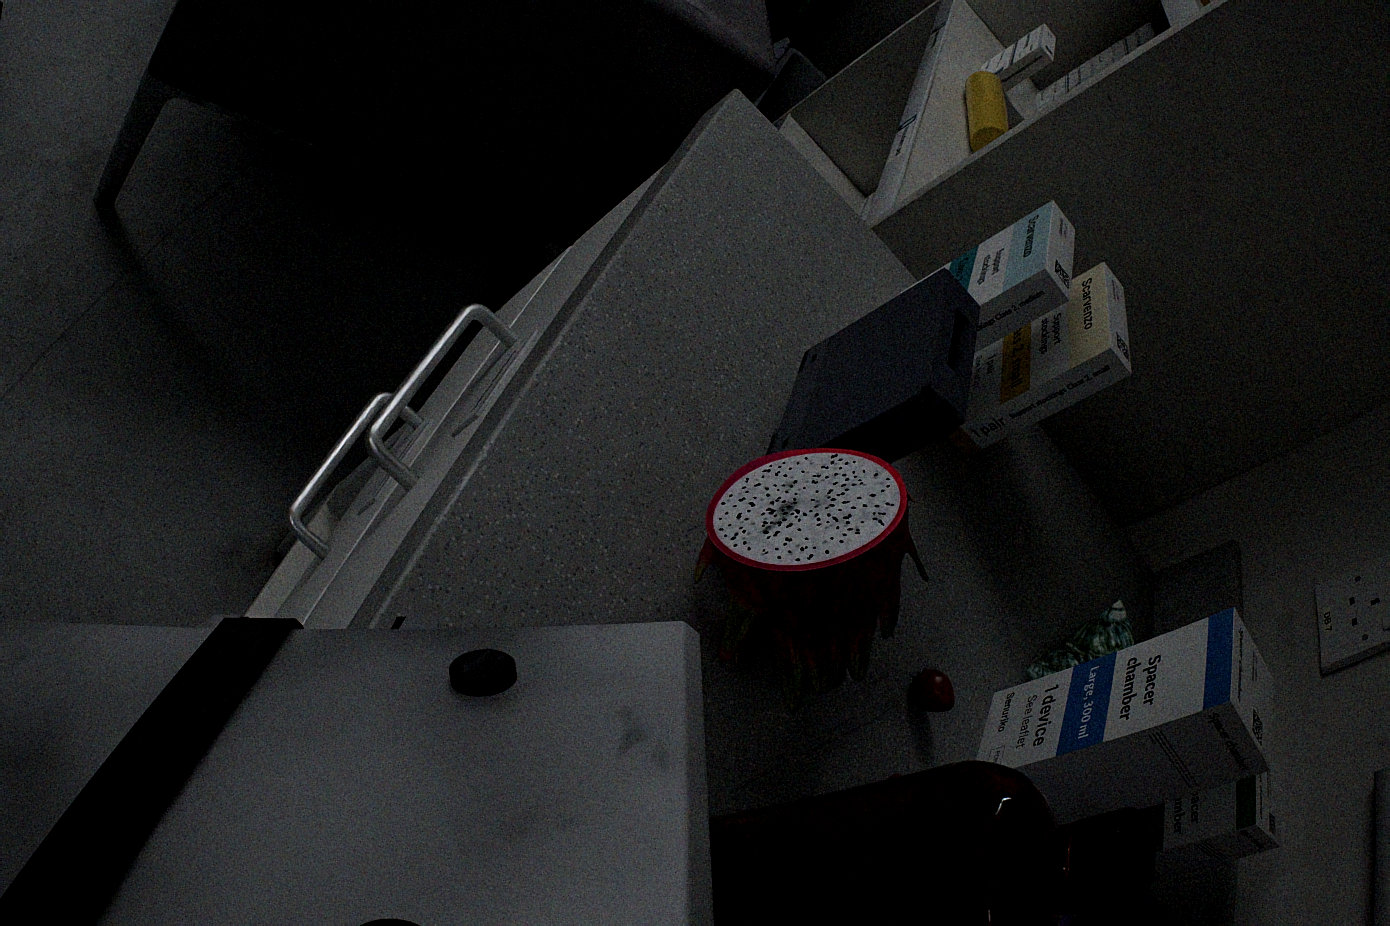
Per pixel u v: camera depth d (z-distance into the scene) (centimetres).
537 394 47.6
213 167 145.0
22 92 123.5
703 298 58.7
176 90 112.2
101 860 5.9
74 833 6.2
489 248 178.6
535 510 44.9
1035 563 73.0
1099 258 81.2
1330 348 77.3
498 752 7.8
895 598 45.8
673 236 59.2
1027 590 70.7
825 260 69.4
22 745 7.4
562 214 139.3
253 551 128.1
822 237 70.4
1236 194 72.3
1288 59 62.8
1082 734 53.5
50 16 130.5
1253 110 66.9
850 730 52.6
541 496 45.4
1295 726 65.8
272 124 118.8
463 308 61.2
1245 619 77.8
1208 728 47.9
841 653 44.9
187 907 5.7
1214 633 51.0
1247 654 50.5
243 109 115.6
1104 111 72.4
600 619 44.9
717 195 63.9
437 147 125.7
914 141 99.0
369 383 151.2
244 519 128.9
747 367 58.8
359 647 9.6
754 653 50.3
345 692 8.7
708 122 67.6
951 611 63.1
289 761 7.6
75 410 116.6
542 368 48.5
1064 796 55.6
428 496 48.2
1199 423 88.1
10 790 6.7
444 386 75.9
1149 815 58.2
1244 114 67.5
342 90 114.8
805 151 158.8
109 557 113.2
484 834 6.7
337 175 161.6
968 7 136.8
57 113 127.4
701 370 56.0
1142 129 72.1
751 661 49.9
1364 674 63.0
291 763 7.5
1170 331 83.1
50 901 5.3
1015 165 78.5
